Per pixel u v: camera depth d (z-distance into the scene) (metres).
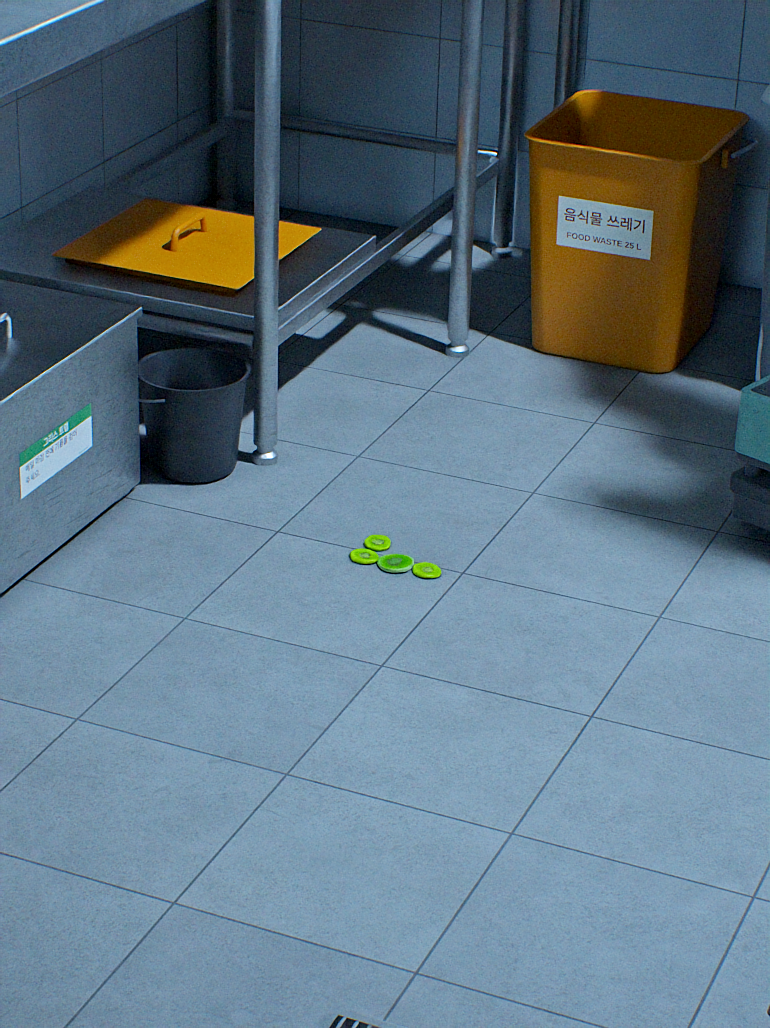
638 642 3.243
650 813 2.861
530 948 2.611
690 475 3.735
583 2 4.411
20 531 3.303
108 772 2.909
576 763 2.958
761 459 3.441
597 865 2.759
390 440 3.823
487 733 3.017
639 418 3.932
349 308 4.347
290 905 2.671
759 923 2.665
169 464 3.638
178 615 3.274
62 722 3.011
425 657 3.189
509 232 4.594
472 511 3.596
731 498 3.664
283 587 3.358
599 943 2.623
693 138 4.217
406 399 3.975
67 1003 2.501
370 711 3.057
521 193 4.621
